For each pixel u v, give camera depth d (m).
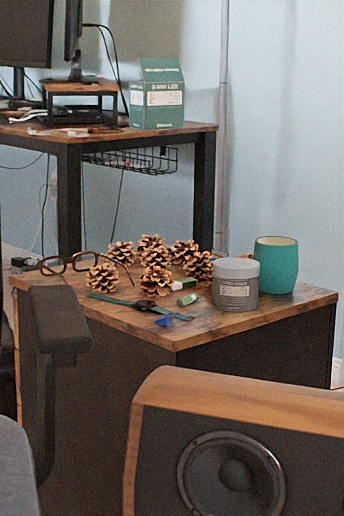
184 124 2.773
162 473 1.084
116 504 1.549
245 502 1.061
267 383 1.101
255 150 2.782
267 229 2.801
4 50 3.303
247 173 2.824
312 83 2.568
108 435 1.530
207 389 1.080
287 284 1.582
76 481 1.635
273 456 1.018
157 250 1.711
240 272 1.475
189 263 1.684
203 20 2.853
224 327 1.419
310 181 2.638
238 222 2.891
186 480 1.063
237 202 2.879
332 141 2.551
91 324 1.512
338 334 2.654
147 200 3.215
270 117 2.712
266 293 1.591
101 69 3.288
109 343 1.482
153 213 3.202
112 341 1.475
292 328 1.543
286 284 1.581
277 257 1.562
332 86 2.516
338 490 1.004
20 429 1.271
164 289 1.568
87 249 3.541
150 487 1.095
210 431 1.045
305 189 2.657
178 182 3.075
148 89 2.575
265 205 2.790
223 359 1.436
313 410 1.028
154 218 3.202
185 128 2.669
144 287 1.563
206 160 2.785
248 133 2.792
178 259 1.773
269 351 1.513
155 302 1.536
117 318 1.449
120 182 3.314
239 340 1.453
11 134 2.620
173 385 1.092
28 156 3.753
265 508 1.038
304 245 2.697
